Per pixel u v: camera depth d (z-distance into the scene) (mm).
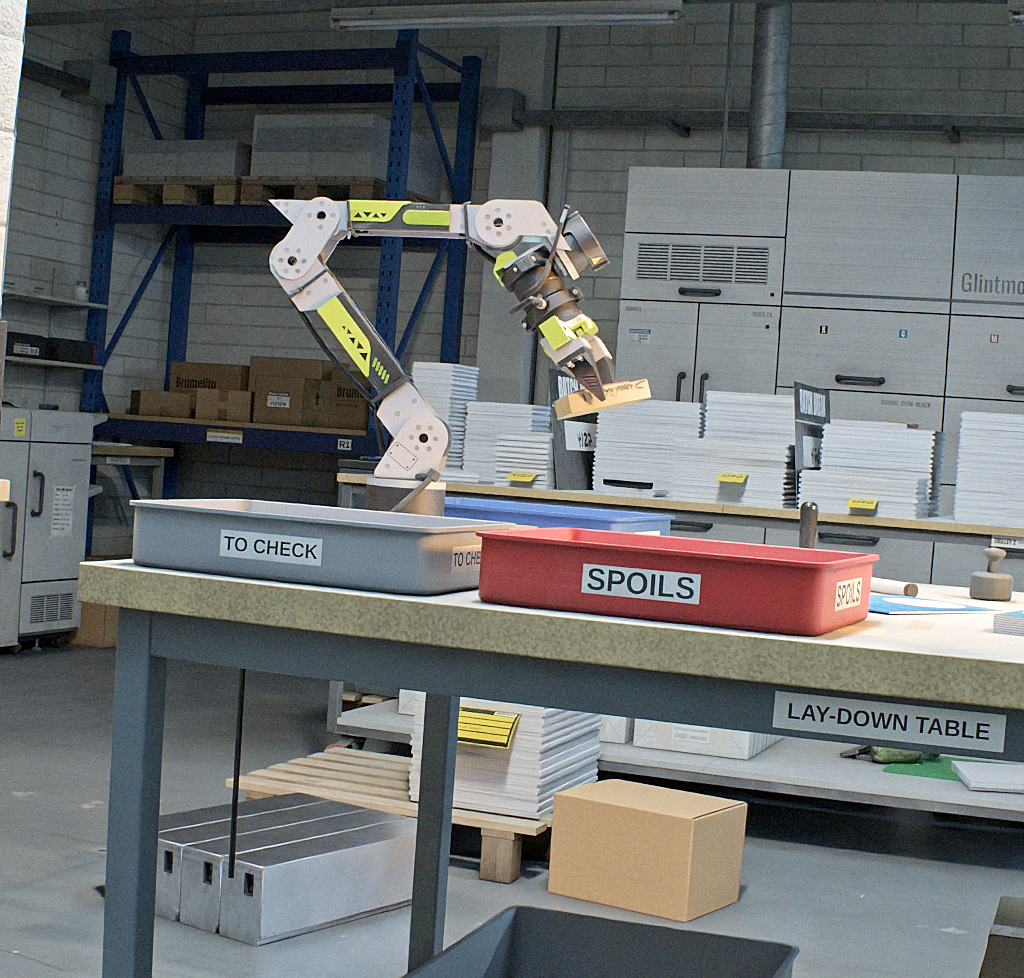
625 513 2452
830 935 3682
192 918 3420
